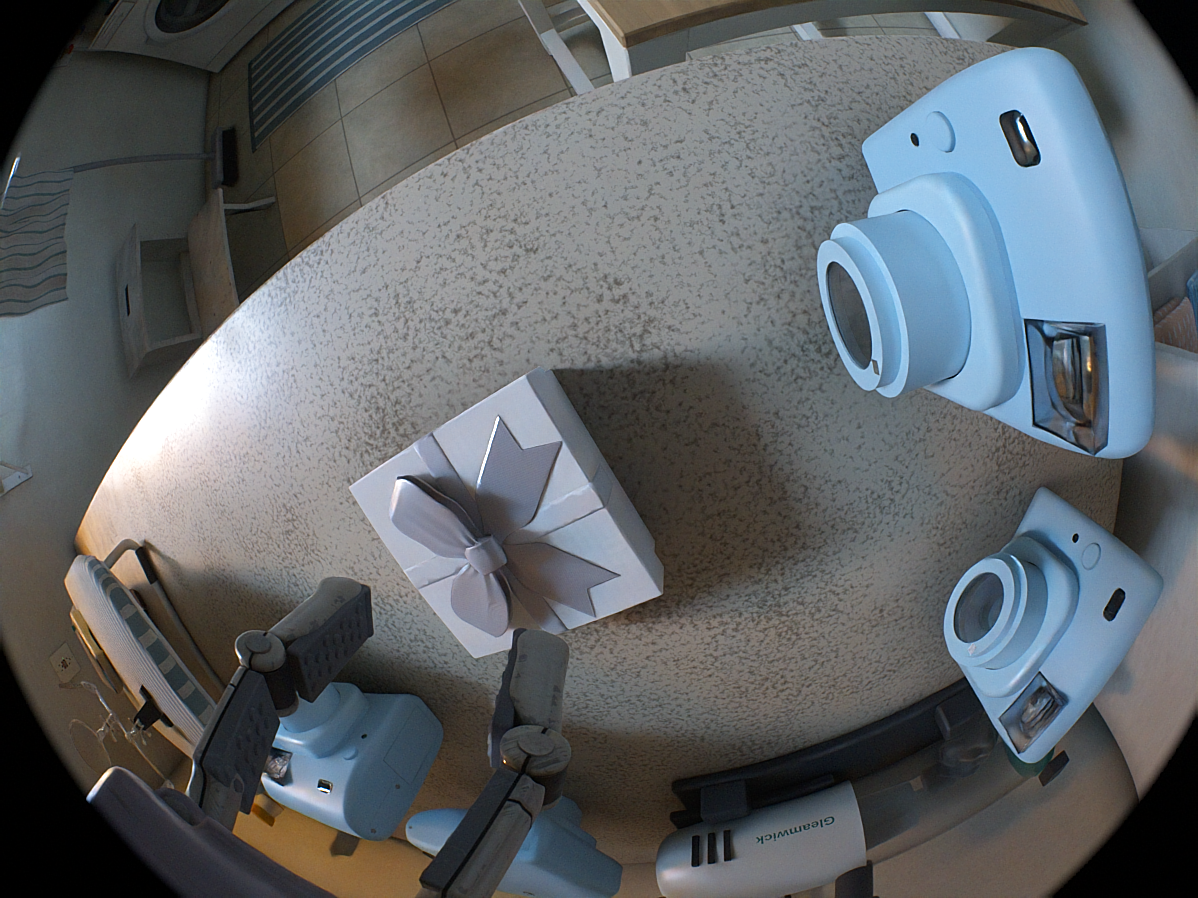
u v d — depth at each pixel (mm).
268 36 927
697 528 197
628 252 176
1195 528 71
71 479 441
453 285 185
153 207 816
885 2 178
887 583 195
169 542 256
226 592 252
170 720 190
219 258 875
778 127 158
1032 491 177
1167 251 284
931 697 206
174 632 302
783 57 149
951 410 174
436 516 154
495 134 169
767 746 226
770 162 162
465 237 180
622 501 175
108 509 280
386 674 241
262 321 197
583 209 174
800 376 179
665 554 201
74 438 478
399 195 178
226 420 214
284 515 222
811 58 147
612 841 274
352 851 308
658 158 166
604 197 172
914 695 211
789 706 217
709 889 153
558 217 175
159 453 233
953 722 175
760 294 174
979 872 88
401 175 1038
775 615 203
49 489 342
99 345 609
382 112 999
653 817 257
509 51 940
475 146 171
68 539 375
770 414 184
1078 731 151
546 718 73
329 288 190
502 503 160
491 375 190
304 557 227
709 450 189
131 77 452
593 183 171
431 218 179
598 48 923
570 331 184
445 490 161
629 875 280
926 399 175
